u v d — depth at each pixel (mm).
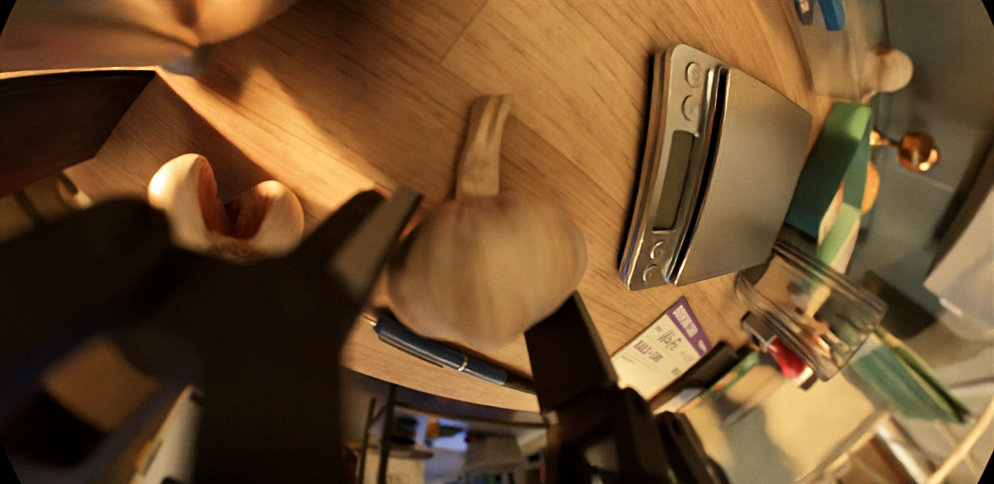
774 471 383
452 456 2528
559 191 90
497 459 1345
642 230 90
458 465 2806
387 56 60
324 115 64
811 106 84
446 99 70
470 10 57
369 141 71
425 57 62
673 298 135
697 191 82
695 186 82
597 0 58
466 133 76
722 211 84
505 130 77
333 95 62
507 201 52
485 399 155
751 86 59
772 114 65
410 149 75
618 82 73
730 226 90
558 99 74
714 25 62
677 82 63
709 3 58
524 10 59
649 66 71
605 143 84
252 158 64
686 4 59
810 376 156
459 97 70
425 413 1266
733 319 179
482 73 67
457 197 74
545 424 1673
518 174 85
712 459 1509
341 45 55
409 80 65
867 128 65
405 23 56
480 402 156
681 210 88
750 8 57
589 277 113
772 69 72
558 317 70
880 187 123
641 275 101
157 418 357
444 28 59
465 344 122
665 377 196
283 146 65
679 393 202
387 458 897
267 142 63
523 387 137
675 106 67
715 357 209
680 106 67
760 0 54
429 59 63
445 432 1398
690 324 154
